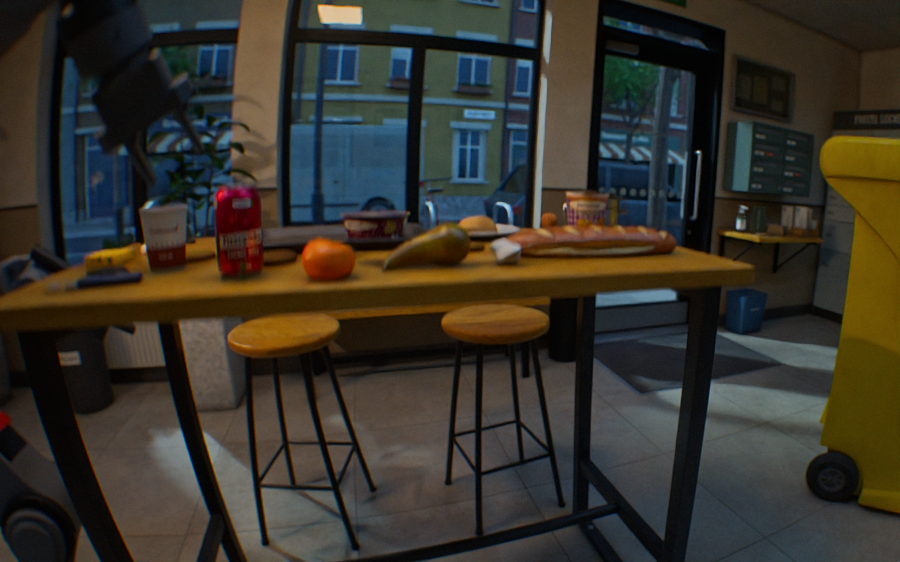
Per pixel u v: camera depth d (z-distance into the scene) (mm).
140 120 311
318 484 1427
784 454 1915
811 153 3532
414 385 2326
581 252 798
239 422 1694
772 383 2679
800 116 3765
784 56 3545
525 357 2535
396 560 898
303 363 1090
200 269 538
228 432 1600
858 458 1534
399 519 1342
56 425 340
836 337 3626
